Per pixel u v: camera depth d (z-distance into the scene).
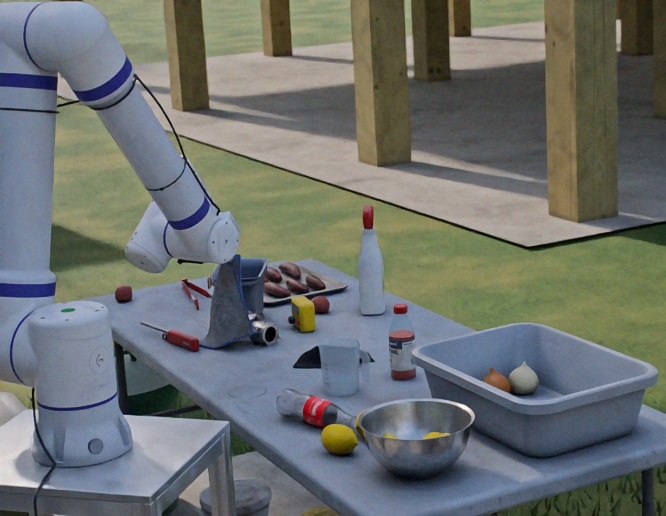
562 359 3.037
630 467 2.714
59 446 2.735
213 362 3.417
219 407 3.117
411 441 2.566
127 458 2.751
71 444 2.716
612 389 2.704
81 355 2.695
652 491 2.872
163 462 2.720
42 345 2.695
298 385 3.215
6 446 2.853
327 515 4.138
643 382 2.740
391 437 2.671
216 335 3.518
